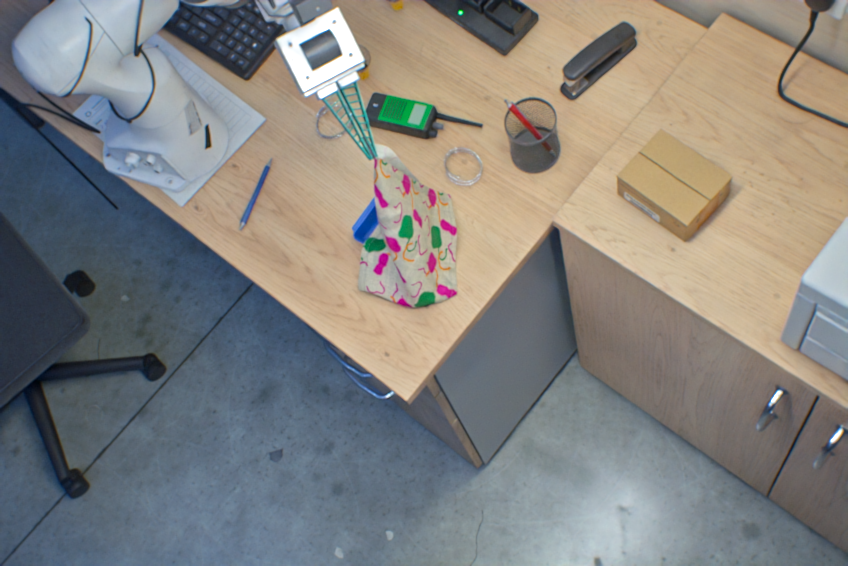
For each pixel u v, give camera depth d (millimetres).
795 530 2164
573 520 2248
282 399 2472
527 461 2311
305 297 1727
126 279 2668
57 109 1957
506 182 1736
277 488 2394
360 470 2374
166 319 2606
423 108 1777
